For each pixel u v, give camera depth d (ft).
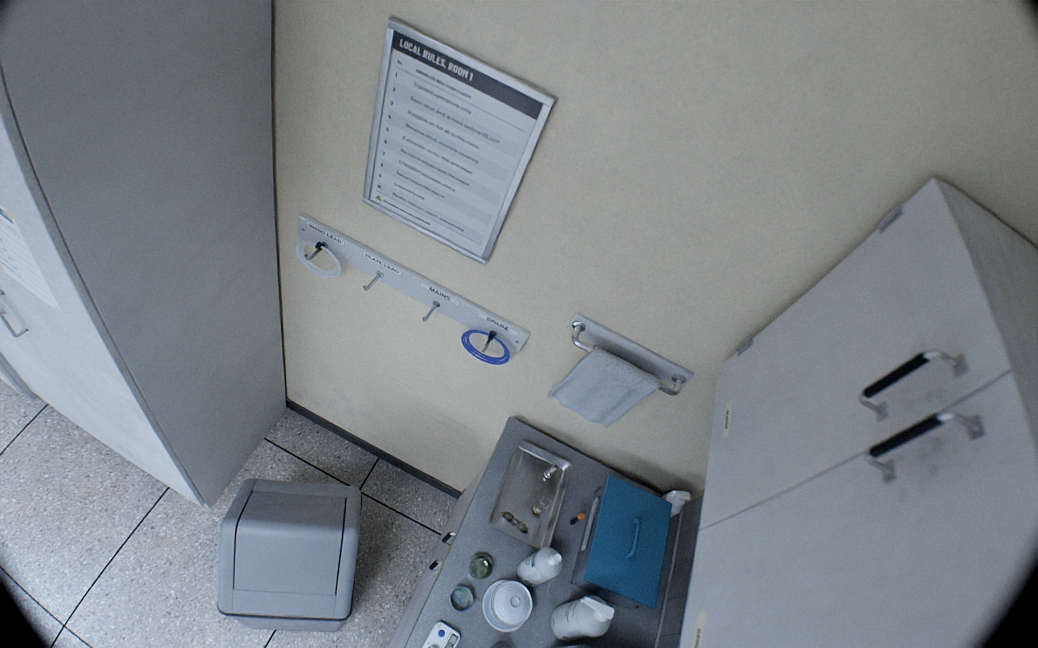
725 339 3.618
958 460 1.474
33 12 1.672
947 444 1.548
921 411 1.729
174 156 2.925
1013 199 2.289
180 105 2.765
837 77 2.291
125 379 3.465
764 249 3.041
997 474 1.308
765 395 2.843
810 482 2.121
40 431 6.026
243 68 3.110
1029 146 2.102
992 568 1.159
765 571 2.084
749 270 3.175
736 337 3.569
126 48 2.227
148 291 3.283
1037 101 1.963
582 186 3.209
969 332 1.676
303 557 4.102
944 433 1.582
